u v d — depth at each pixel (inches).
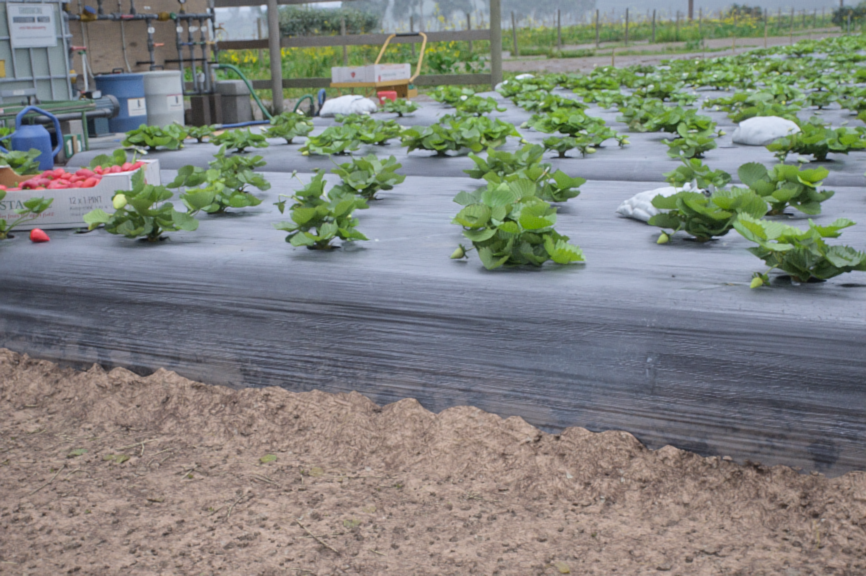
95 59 361.49
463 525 67.39
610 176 142.67
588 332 74.48
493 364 77.39
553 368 75.31
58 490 75.39
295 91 605.45
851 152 143.18
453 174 153.20
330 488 73.96
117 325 93.77
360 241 96.37
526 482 72.10
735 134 159.43
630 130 183.03
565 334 75.18
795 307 69.49
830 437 66.87
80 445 83.98
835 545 63.03
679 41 1644.10
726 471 69.06
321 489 73.78
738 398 69.47
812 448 67.33
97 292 95.07
